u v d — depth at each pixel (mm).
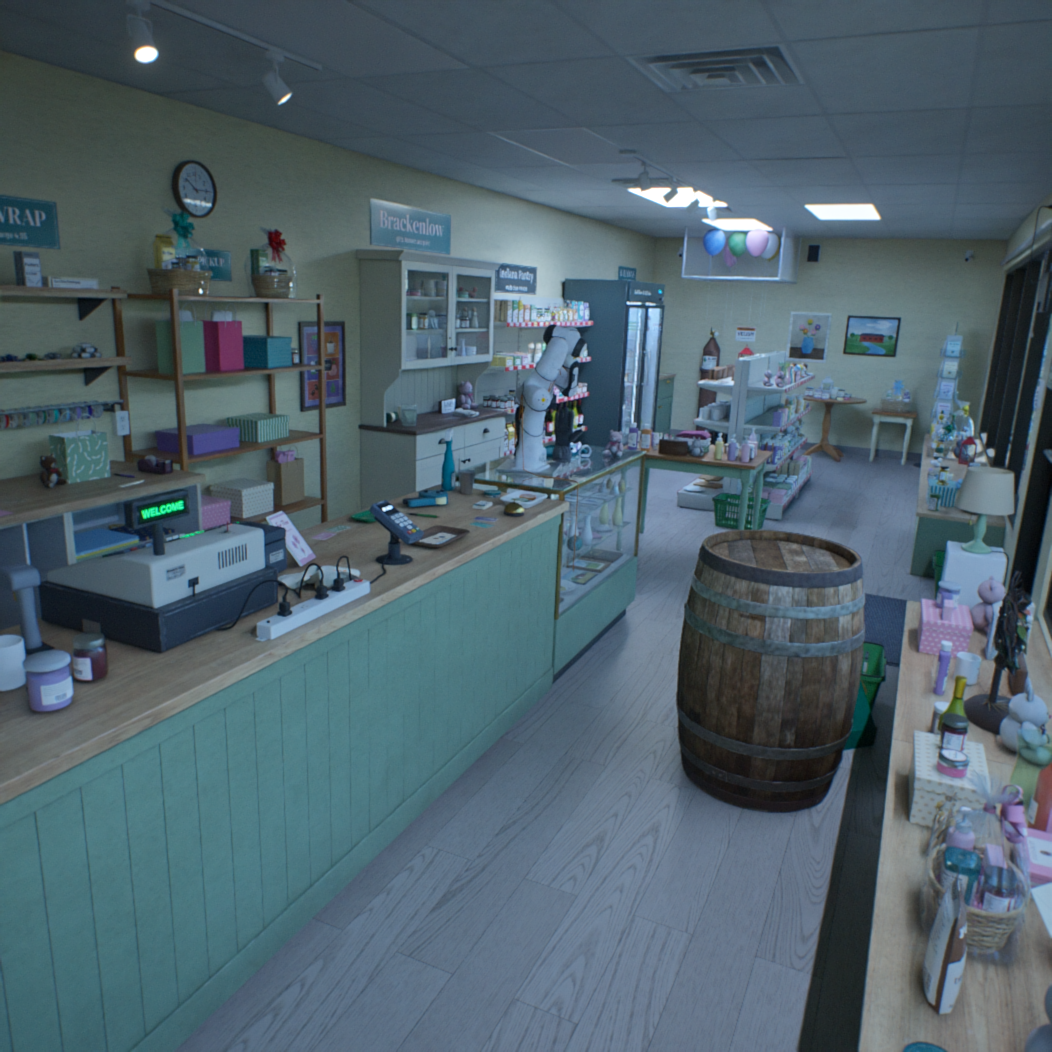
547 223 8451
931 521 5927
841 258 10713
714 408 7898
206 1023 2130
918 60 3144
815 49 3062
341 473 5979
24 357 3769
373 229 5911
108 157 4003
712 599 3044
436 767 3052
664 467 6082
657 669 4311
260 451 5209
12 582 1971
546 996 2254
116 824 1772
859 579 2999
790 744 2996
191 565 2113
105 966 1799
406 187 6203
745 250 10184
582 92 3820
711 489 7958
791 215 8381
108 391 4181
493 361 7236
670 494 8341
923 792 2270
